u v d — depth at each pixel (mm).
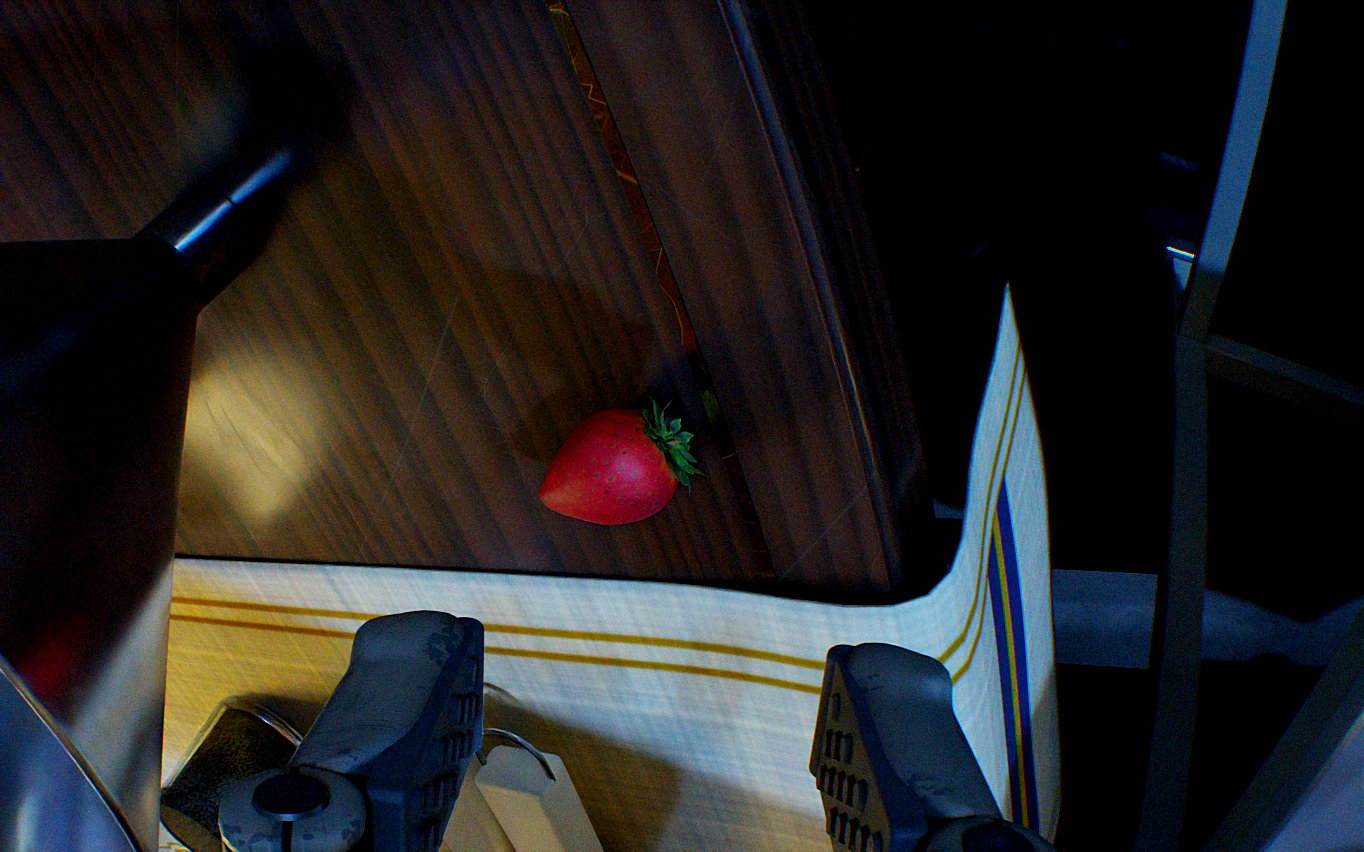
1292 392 634
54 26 218
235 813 89
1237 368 650
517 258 210
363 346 248
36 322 169
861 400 198
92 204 256
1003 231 883
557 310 215
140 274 206
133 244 216
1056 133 793
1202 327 647
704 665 266
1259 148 693
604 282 204
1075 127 779
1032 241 874
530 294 215
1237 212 578
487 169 198
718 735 284
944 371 1018
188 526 341
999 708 271
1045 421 993
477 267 216
